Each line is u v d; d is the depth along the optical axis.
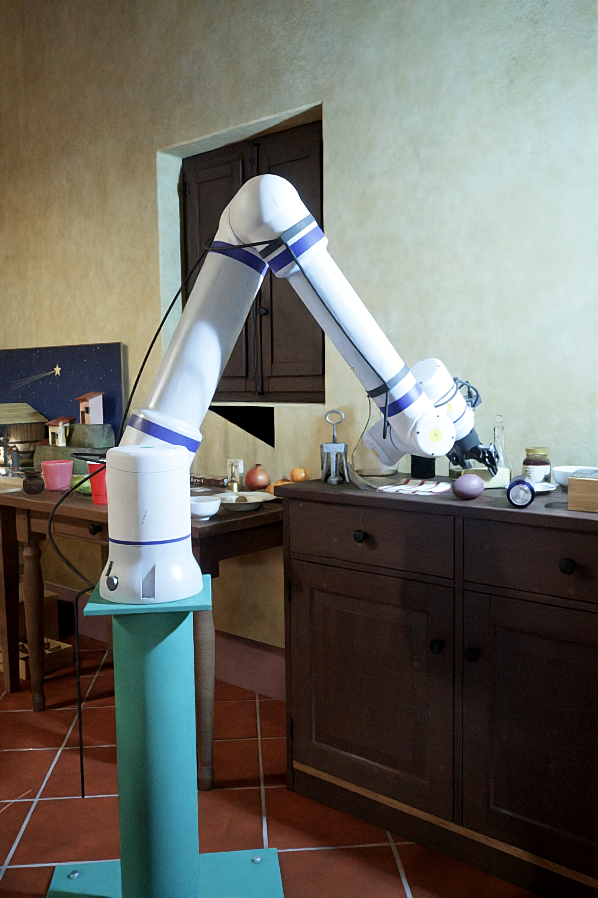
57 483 2.781
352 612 2.041
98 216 3.326
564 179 2.061
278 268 1.610
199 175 3.046
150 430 1.667
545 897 1.756
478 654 1.810
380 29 2.382
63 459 3.177
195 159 3.102
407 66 2.333
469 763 1.850
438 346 2.335
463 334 2.280
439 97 2.274
